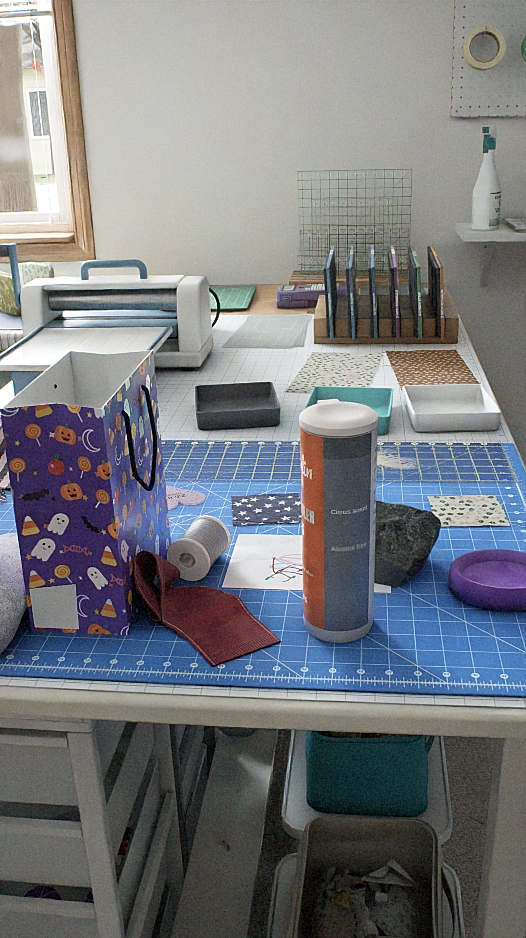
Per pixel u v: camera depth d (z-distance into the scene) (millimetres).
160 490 983
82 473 801
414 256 1886
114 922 1075
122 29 2411
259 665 799
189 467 1247
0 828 1034
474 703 741
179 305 1679
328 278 1794
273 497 1140
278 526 1063
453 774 1943
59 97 2555
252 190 2541
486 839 900
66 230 2706
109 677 788
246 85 2433
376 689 759
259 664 800
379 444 1298
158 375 1697
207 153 2515
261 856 1745
